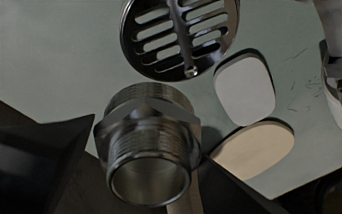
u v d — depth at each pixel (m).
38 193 0.101
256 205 0.136
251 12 0.278
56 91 0.299
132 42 0.262
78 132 0.128
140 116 0.159
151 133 0.159
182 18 0.269
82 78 0.294
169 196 0.181
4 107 1.045
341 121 0.329
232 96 0.339
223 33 0.289
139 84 0.176
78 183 1.206
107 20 0.256
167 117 0.160
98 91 0.310
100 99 0.319
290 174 0.535
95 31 0.261
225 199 0.158
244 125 0.385
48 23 0.248
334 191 1.474
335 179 1.315
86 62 0.282
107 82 0.304
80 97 0.311
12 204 0.098
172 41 0.270
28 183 0.099
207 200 0.173
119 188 0.175
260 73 0.322
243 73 0.317
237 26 0.272
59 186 0.125
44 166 0.097
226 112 0.366
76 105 0.318
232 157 0.433
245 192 0.145
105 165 0.183
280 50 0.319
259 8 0.277
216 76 0.317
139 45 0.280
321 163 0.528
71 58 0.276
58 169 0.108
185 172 0.161
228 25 0.269
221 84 0.322
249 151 0.431
